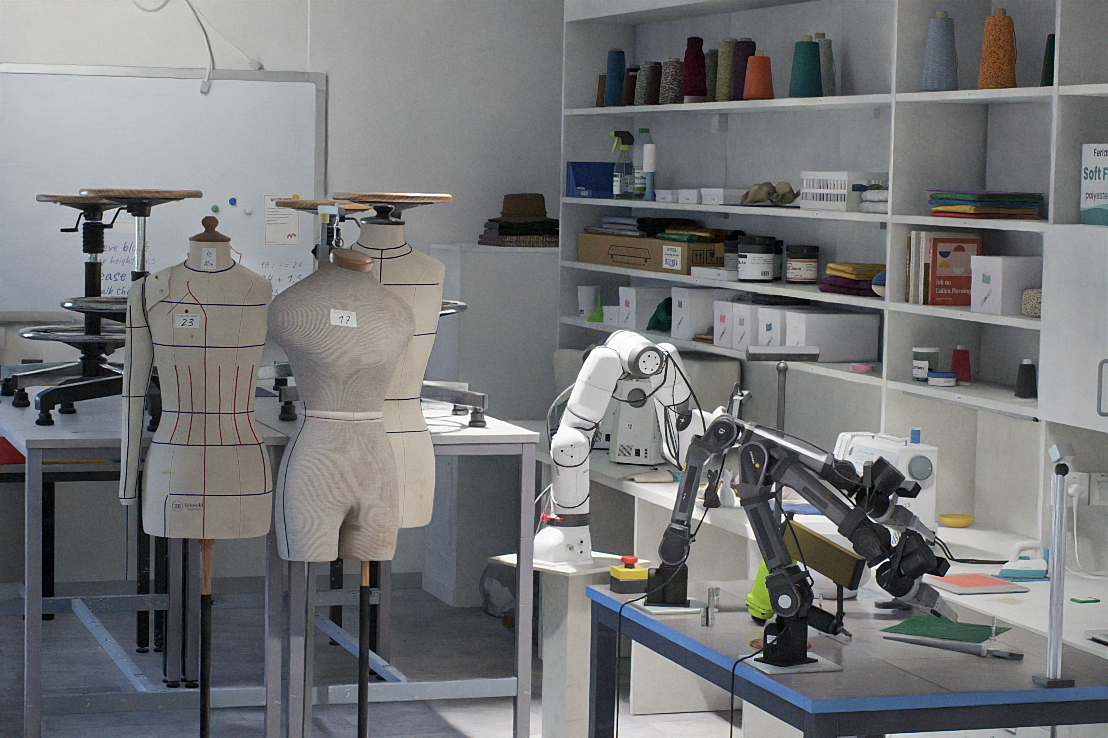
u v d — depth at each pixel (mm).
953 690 4814
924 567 4877
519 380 10191
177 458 6607
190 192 7161
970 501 7500
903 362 7395
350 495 6261
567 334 10209
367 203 7322
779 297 8434
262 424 7263
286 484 6254
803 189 7988
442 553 10323
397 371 6719
